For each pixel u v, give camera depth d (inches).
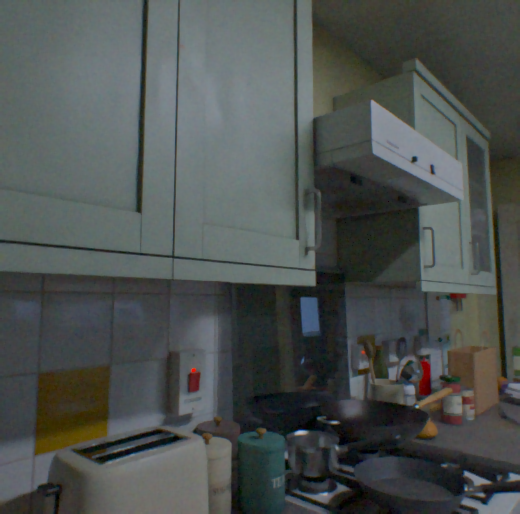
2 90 21.22
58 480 27.31
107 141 25.19
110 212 24.66
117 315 38.15
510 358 117.96
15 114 21.58
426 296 89.17
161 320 41.51
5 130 21.19
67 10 23.97
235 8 34.23
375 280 61.00
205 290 45.82
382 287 75.50
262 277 33.80
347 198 53.48
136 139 26.65
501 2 61.67
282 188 36.99
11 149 21.33
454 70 79.88
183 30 29.66
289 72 38.96
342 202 55.66
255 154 34.73
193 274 28.76
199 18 30.85
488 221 82.95
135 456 28.49
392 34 69.18
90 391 35.88
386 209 59.72
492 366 76.06
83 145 24.09
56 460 28.31
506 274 120.29
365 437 48.20
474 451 52.09
